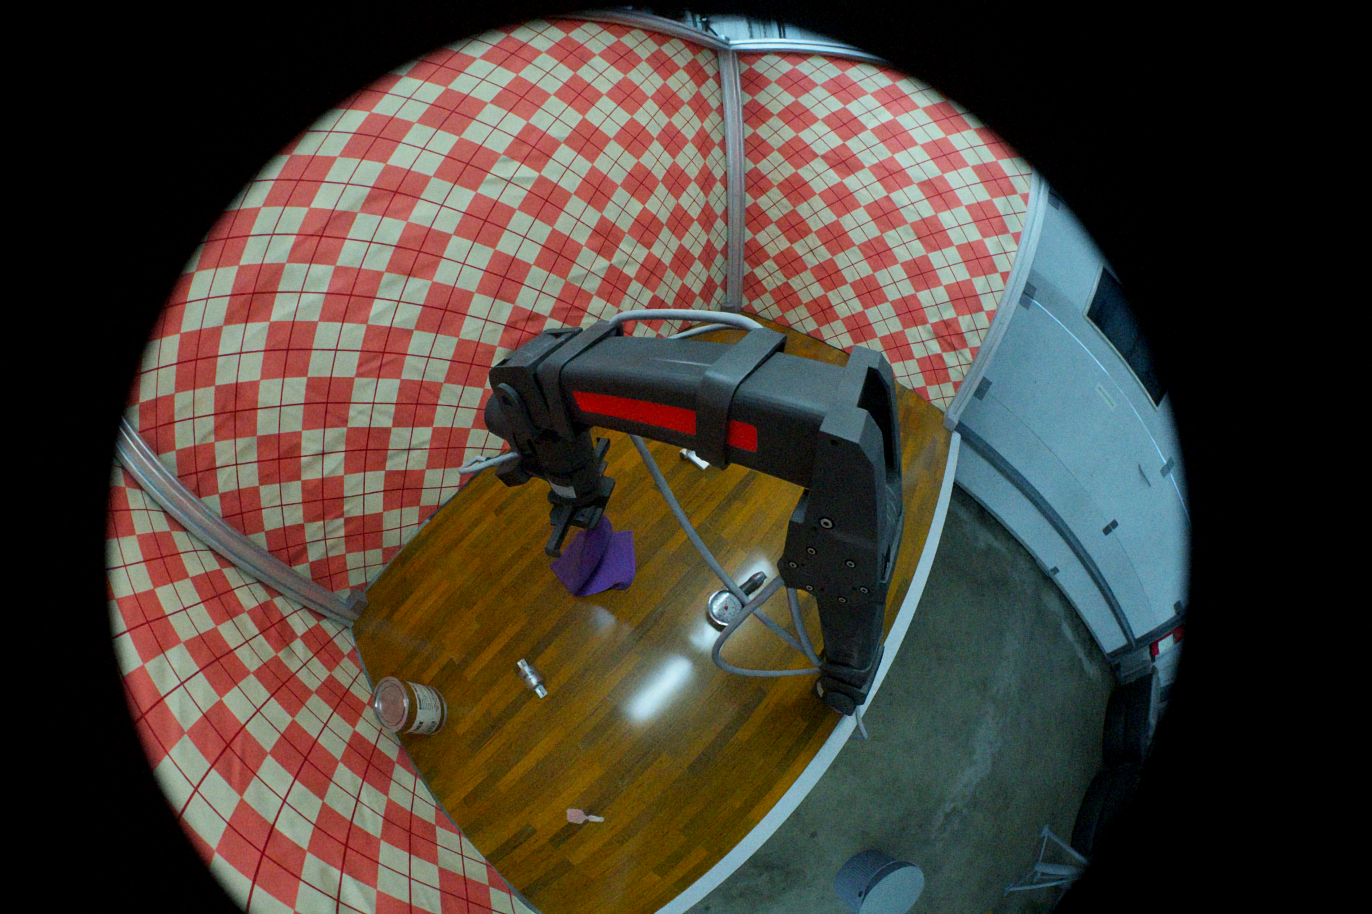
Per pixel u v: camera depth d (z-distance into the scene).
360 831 0.202
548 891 0.312
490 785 0.400
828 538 0.142
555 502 0.378
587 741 0.430
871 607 0.188
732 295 0.896
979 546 1.263
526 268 0.456
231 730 0.115
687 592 0.521
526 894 0.307
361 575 0.564
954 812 0.712
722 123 0.346
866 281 0.580
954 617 1.132
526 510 0.624
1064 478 0.741
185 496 0.131
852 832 0.812
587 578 0.516
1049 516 0.902
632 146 0.339
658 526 0.579
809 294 0.739
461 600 0.550
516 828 0.366
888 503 0.151
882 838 0.764
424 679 0.485
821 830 0.846
